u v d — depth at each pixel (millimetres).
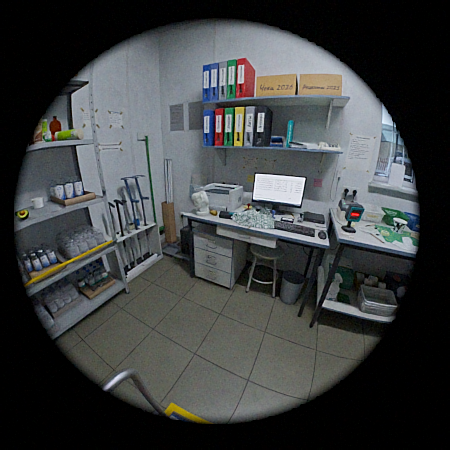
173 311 1511
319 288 1449
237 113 1436
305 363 1082
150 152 2102
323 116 1380
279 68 1390
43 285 982
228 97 1419
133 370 375
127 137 1781
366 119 1229
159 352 1165
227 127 1512
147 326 1358
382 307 1073
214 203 1743
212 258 1712
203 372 1052
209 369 1071
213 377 1023
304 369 1043
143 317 1436
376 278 1391
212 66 1378
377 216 1216
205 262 1777
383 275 1540
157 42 1741
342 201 1299
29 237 1144
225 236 1558
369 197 1415
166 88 1945
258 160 1769
